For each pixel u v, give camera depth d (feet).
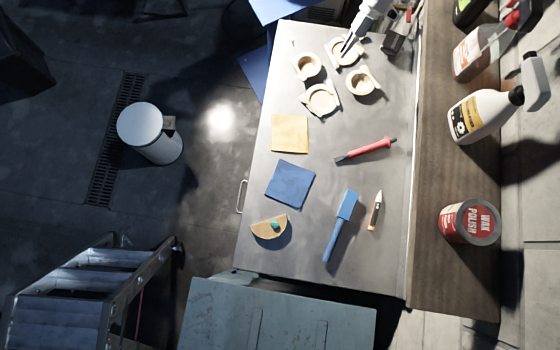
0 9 6.315
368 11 3.210
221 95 7.394
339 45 4.398
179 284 6.398
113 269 6.474
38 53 7.453
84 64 7.629
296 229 3.816
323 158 4.026
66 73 7.568
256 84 7.407
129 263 5.584
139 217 6.728
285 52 4.395
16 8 8.037
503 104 1.903
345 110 4.181
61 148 7.111
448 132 2.440
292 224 3.831
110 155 7.064
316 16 7.209
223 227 6.668
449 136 2.432
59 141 7.152
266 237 3.714
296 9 4.905
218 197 6.821
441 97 2.511
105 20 7.920
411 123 4.016
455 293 2.158
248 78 7.446
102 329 3.880
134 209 6.769
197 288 3.531
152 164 6.971
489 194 2.321
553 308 1.747
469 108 2.171
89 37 7.805
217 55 7.649
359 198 3.900
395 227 3.813
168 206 6.781
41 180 6.935
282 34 4.465
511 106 1.873
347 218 3.727
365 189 3.927
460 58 2.420
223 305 3.487
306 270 3.702
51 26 7.894
